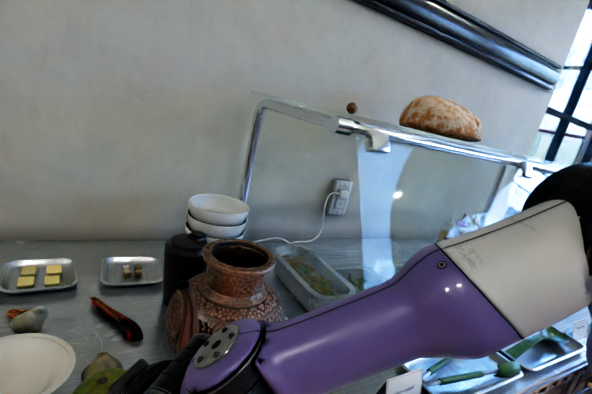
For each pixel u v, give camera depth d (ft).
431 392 1.974
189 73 2.792
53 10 2.276
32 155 2.473
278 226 3.700
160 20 2.580
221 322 1.582
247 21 2.876
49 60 2.349
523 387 2.284
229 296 1.663
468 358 0.526
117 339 1.894
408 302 0.534
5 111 2.325
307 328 0.568
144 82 2.660
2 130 2.350
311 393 0.550
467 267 0.512
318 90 3.401
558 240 0.497
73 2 2.311
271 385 0.538
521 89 4.969
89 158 2.649
